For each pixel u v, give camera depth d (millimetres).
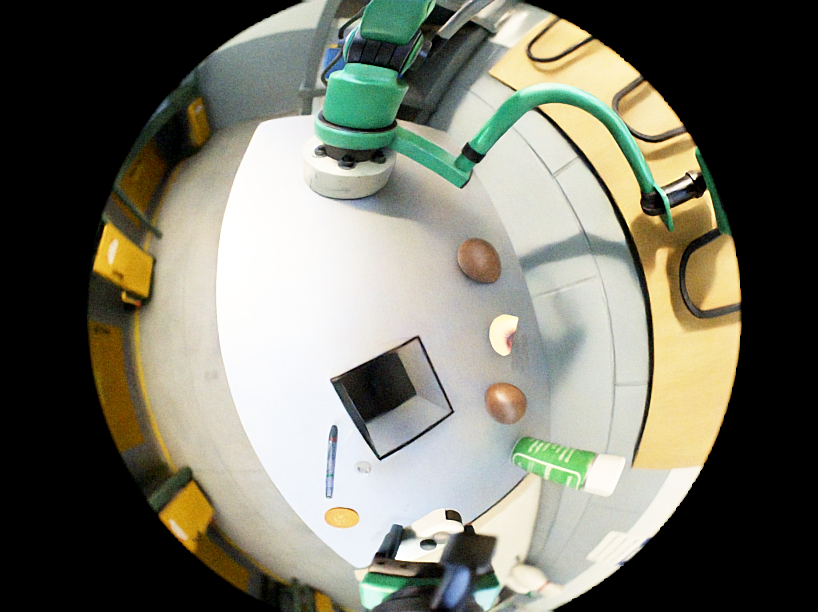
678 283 67
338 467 159
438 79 261
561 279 282
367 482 166
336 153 170
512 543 237
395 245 243
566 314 285
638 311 149
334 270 205
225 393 631
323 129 127
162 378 372
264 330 162
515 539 245
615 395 187
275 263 177
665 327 96
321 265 200
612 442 169
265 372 154
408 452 196
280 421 148
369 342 207
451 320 255
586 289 238
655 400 97
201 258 656
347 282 209
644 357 138
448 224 290
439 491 196
